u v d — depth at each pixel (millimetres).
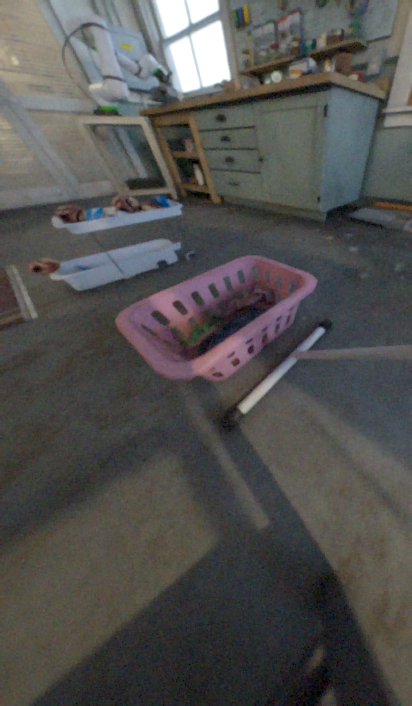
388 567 278
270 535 303
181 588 267
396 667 225
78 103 1923
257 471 362
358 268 940
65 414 444
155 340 452
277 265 608
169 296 506
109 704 212
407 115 1271
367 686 122
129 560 286
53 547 296
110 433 413
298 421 426
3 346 599
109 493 342
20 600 262
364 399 461
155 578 274
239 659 230
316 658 177
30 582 273
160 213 841
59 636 242
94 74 1901
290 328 641
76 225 692
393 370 518
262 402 459
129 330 401
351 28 1142
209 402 460
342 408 446
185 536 303
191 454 383
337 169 1309
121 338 617
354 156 1389
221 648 235
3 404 463
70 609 256
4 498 339
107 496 339
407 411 439
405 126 1319
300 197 1413
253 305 729
